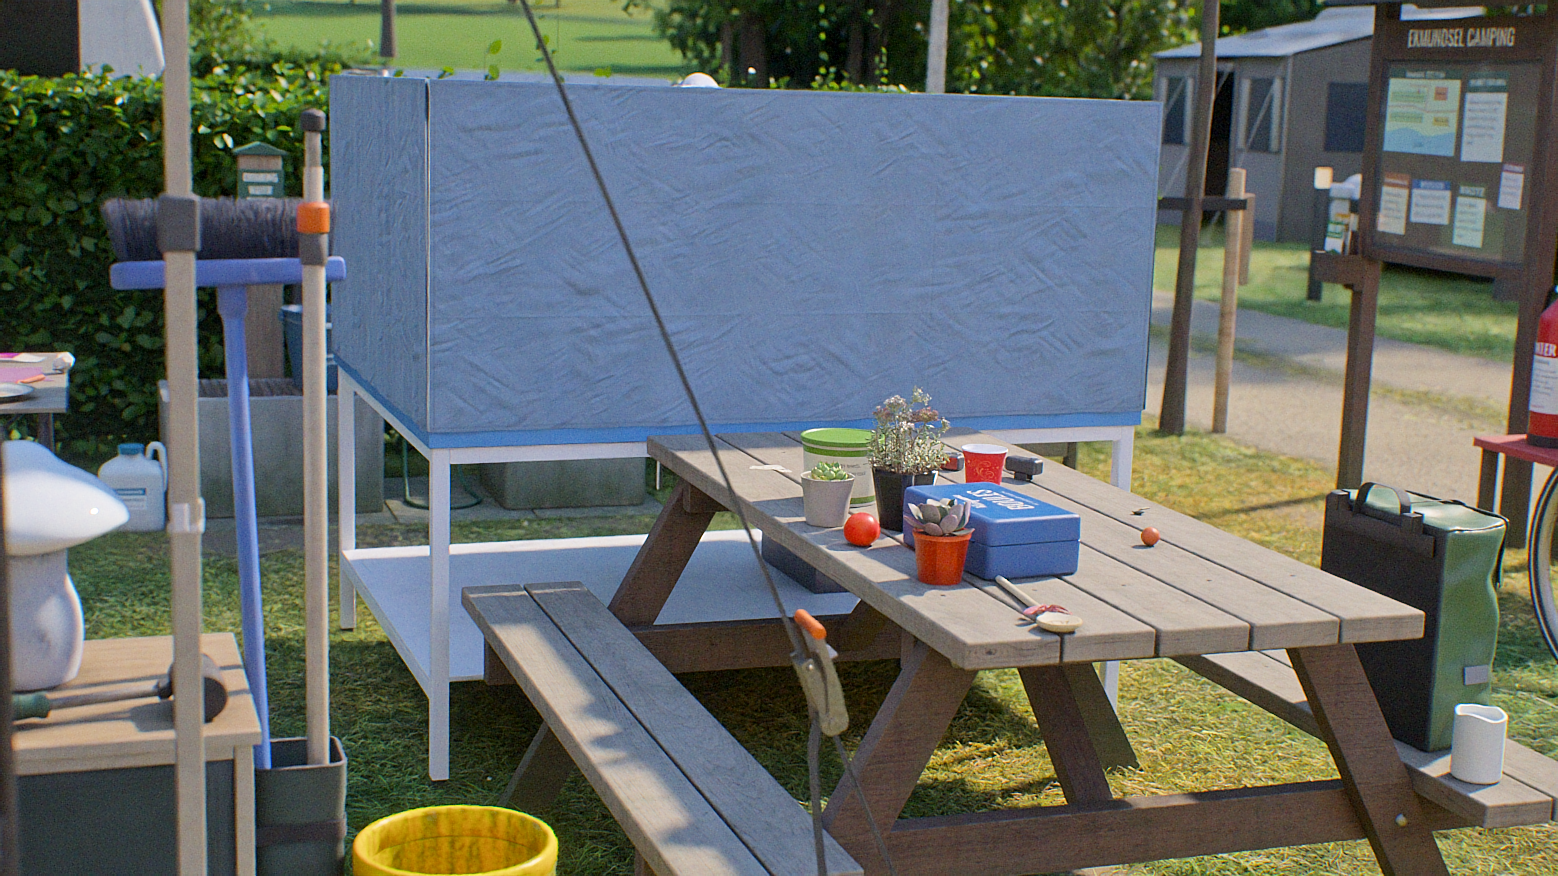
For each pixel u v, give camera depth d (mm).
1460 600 3189
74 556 6047
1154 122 4479
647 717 3274
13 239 6941
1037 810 3026
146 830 2211
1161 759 4496
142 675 2400
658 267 4129
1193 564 3148
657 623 4643
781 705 4760
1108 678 4712
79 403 7132
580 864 3797
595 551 5329
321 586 2381
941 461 3313
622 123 4053
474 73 10223
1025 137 4374
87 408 7134
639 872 2820
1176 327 8749
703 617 4708
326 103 7254
